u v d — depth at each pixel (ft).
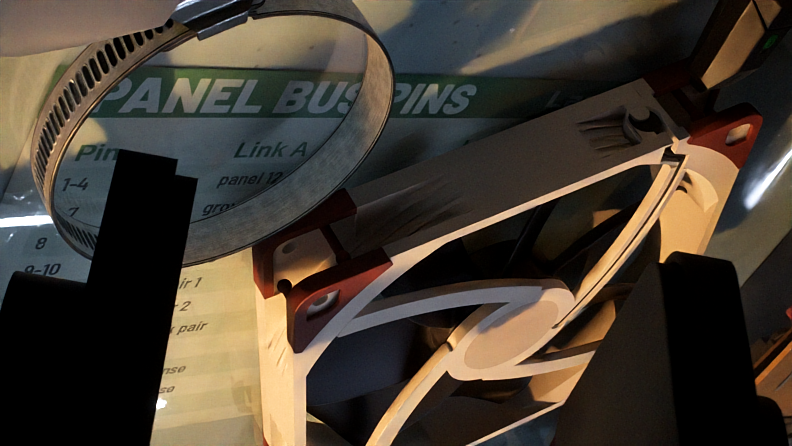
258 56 0.986
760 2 1.089
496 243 1.277
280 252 1.096
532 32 1.132
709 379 0.369
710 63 1.144
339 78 1.050
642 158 1.146
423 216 1.108
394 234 1.111
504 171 1.124
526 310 1.270
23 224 0.999
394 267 1.082
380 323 1.146
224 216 1.043
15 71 0.878
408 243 1.075
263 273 1.102
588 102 1.174
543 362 1.390
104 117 0.953
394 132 1.144
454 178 1.116
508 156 1.133
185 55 0.947
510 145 1.140
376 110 0.993
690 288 0.390
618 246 1.268
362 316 1.120
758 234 1.730
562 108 1.168
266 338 1.187
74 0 0.616
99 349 0.330
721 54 1.134
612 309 1.492
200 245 1.024
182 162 1.036
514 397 1.509
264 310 1.151
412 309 1.154
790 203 1.703
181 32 0.810
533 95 1.206
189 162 1.040
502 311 1.246
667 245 1.425
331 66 1.037
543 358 1.395
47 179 0.862
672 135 1.161
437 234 1.082
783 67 1.404
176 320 1.206
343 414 1.381
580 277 1.561
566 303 1.303
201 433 1.403
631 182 1.437
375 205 1.105
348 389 1.275
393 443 1.450
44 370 0.352
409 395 1.291
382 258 1.066
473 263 1.264
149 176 0.370
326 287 1.047
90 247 0.952
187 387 1.310
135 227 0.358
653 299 0.398
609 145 1.151
